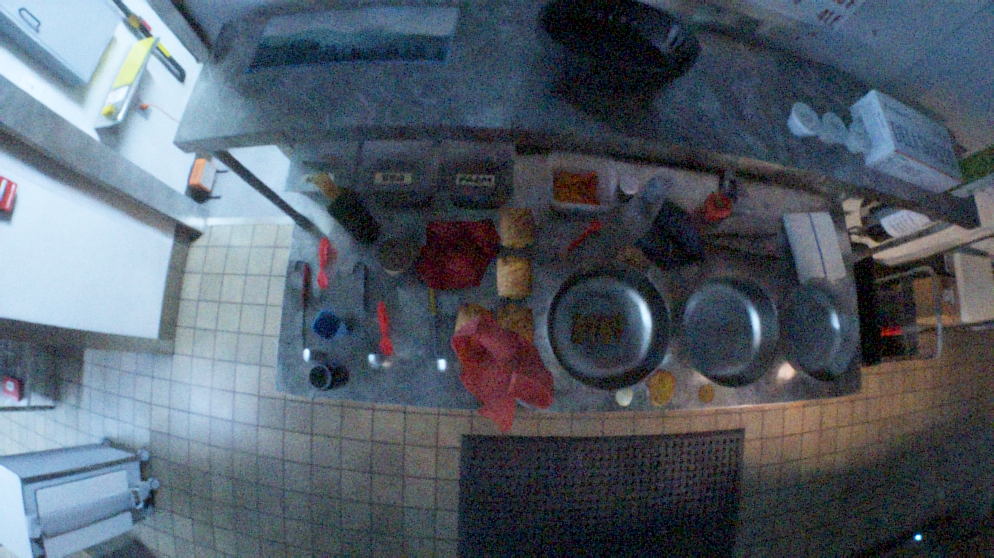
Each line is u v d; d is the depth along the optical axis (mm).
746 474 1734
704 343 955
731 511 1684
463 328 869
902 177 519
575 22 501
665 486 1709
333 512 1650
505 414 889
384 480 1692
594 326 933
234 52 523
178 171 1707
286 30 529
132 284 1447
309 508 1647
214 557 1553
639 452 1739
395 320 947
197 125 494
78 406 1648
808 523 1675
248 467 1667
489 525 1668
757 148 514
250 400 1732
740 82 538
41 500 822
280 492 1653
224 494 1630
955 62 416
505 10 545
